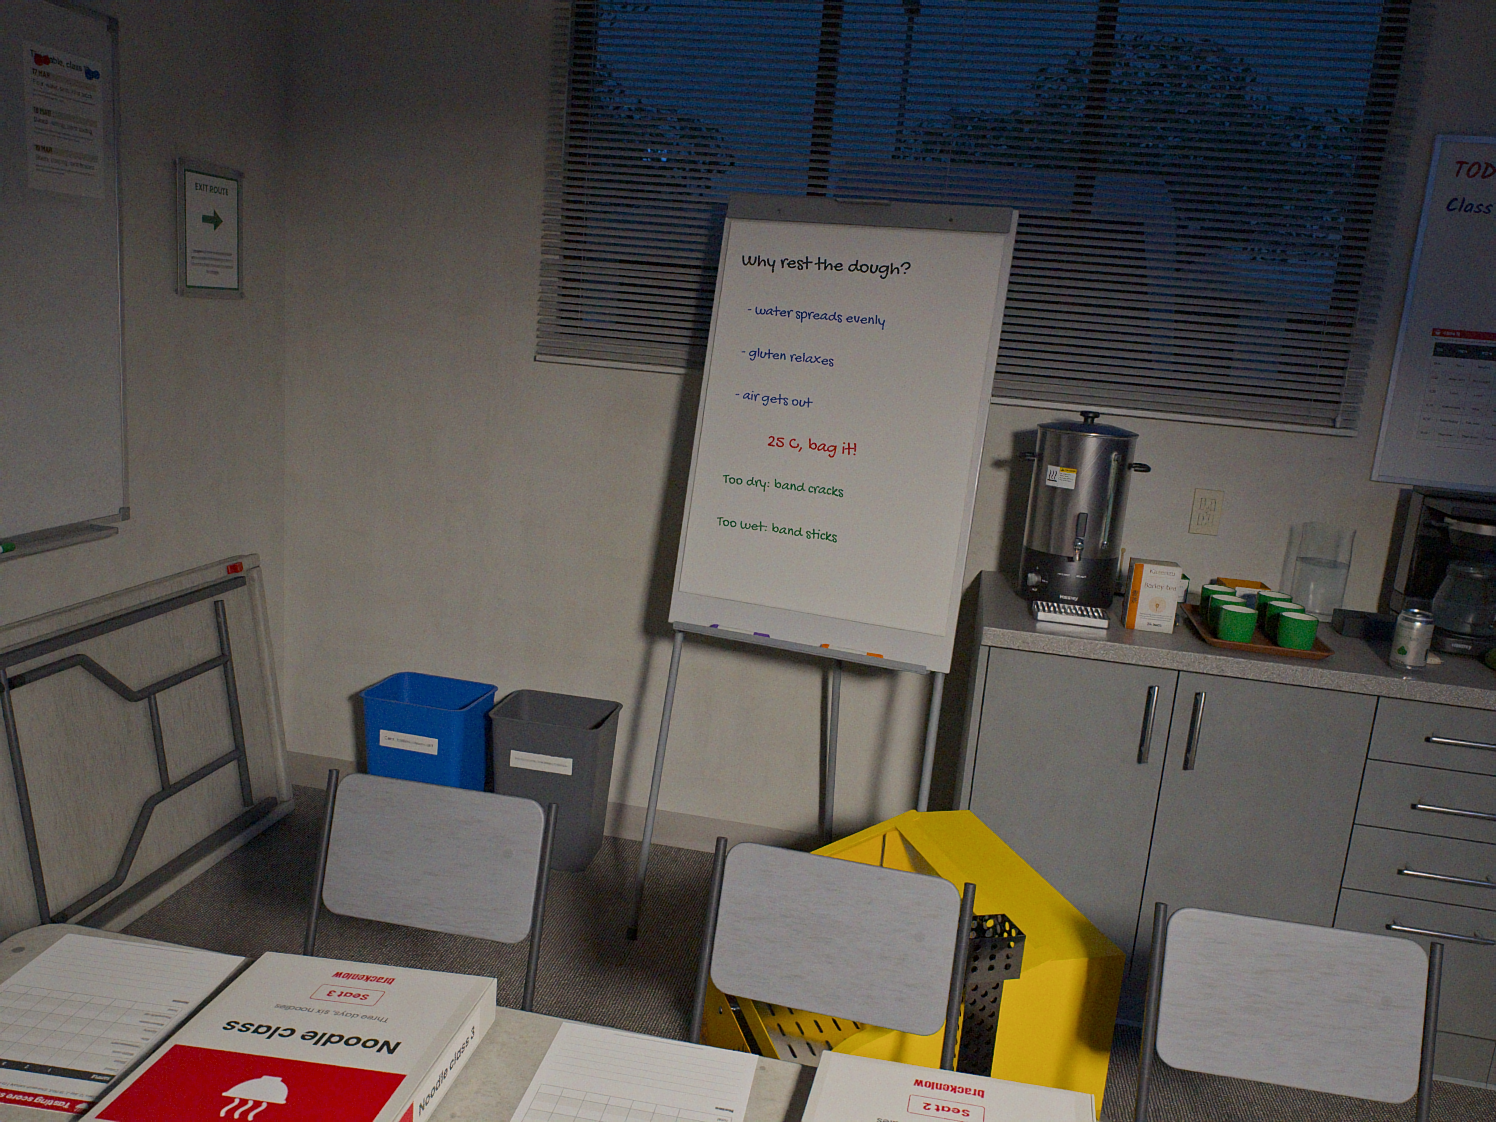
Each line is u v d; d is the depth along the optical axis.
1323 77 2.708
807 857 1.620
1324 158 2.743
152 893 2.816
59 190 2.454
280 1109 1.052
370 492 3.380
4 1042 1.175
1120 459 2.610
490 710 3.325
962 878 2.076
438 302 3.237
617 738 3.376
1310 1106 2.450
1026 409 2.995
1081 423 2.673
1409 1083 1.507
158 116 2.736
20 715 2.470
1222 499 2.940
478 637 3.400
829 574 2.681
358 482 3.382
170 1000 1.265
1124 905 2.573
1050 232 2.871
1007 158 2.871
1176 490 2.962
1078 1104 1.142
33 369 2.443
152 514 2.878
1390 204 2.754
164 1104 1.055
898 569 2.627
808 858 1.619
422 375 3.285
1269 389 2.857
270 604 3.429
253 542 3.309
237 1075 1.098
